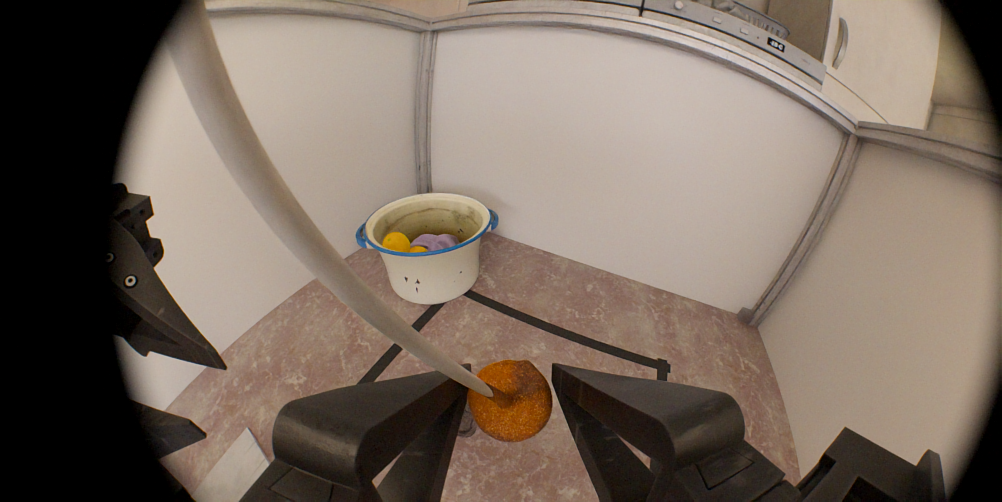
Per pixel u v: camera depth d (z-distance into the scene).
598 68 0.474
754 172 0.472
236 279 0.231
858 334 0.255
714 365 0.488
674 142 0.509
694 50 0.377
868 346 0.222
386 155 0.582
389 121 0.541
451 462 0.258
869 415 0.163
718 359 0.505
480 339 0.457
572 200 0.662
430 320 0.464
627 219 0.641
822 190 0.411
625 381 0.064
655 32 0.368
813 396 0.314
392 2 0.778
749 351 0.535
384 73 0.449
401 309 0.465
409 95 0.565
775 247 0.533
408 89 0.551
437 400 0.056
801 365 0.389
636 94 0.481
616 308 0.608
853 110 0.367
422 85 0.563
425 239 0.575
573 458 0.300
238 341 0.227
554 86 0.523
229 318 0.212
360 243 0.397
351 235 0.546
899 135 0.163
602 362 0.466
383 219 0.490
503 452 0.290
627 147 0.551
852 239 0.322
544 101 0.549
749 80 0.375
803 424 0.304
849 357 0.260
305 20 0.187
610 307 0.608
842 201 0.363
